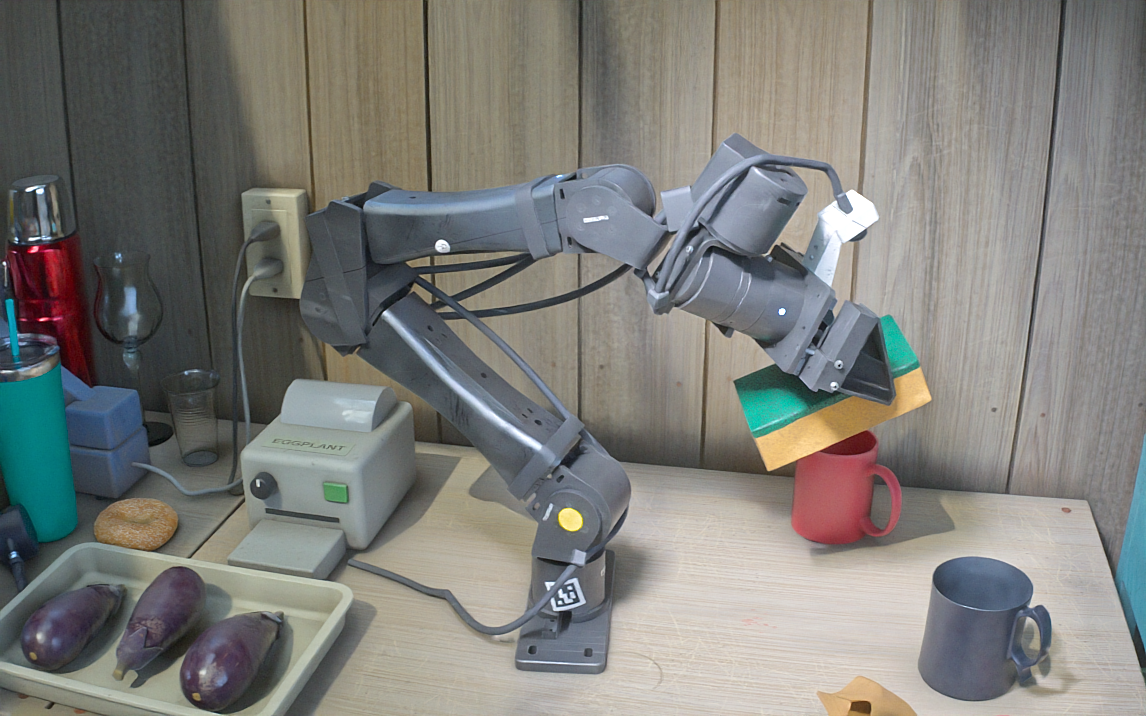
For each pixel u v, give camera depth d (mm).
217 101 1322
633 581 1124
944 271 1221
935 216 1204
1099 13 1097
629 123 1237
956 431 1278
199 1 1284
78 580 1081
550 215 921
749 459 1340
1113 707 919
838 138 1198
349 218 972
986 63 1140
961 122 1165
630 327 1315
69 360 1334
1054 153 1155
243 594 1064
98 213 1405
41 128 1380
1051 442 1259
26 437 1103
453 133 1280
